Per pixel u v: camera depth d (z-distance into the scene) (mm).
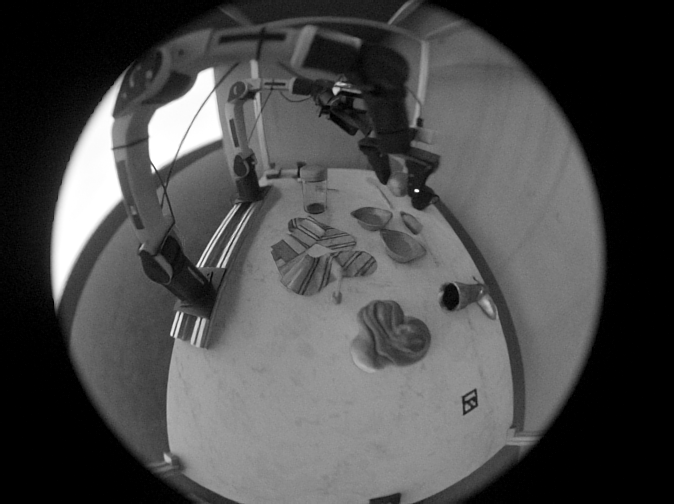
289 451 120
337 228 462
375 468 90
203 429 109
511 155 244
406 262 383
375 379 215
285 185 667
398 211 538
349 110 266
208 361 212
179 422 95
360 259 382
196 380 179
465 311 284
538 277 212
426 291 327
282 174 770
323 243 418
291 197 587
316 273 354
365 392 201
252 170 475
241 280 342
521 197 266
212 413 142
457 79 268
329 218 494
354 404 187
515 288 330
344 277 354
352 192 618
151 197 113
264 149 679
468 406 136
